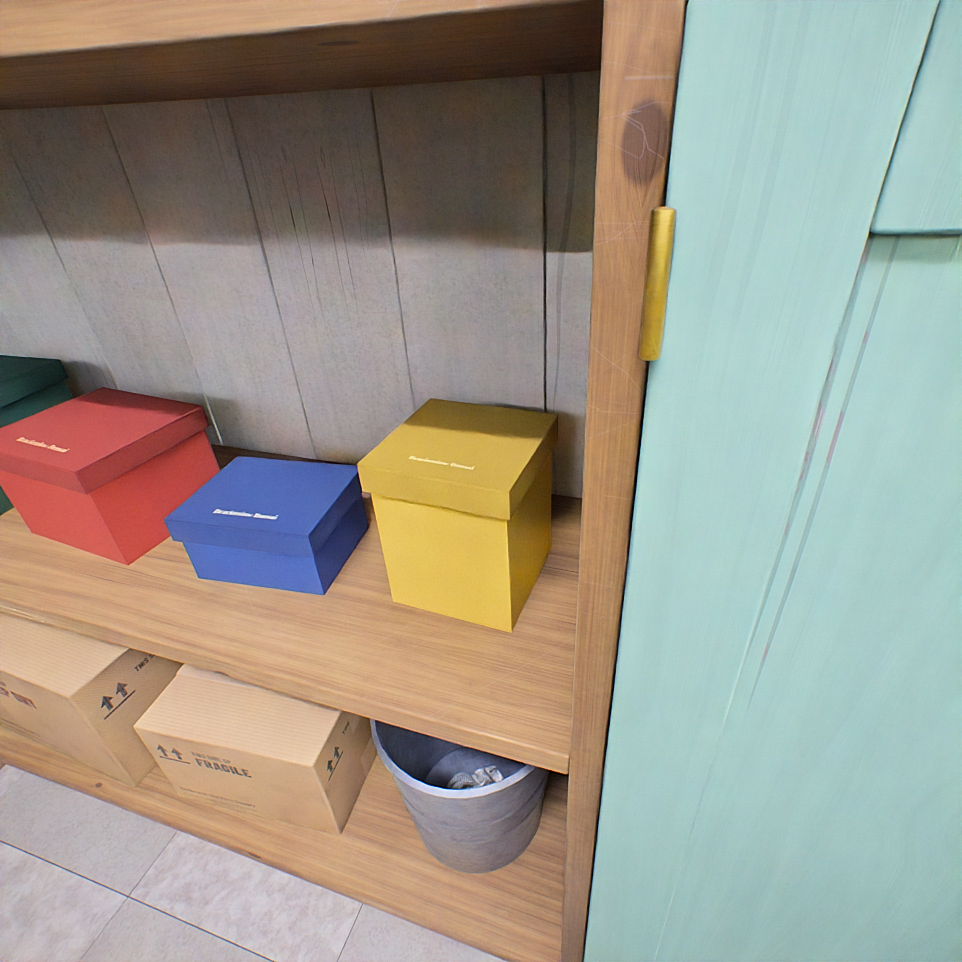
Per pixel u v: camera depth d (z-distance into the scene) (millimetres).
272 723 656
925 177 137
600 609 278
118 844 794
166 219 584
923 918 302
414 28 187
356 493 533
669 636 243
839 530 199
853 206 144
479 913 622
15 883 761
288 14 183
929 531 189
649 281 164
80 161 579
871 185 141
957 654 210
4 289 715
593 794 370
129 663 718
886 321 160
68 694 656
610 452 230
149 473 543
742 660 239
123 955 688
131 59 234
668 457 198
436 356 570
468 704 396
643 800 316
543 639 443
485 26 190
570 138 430
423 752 733
